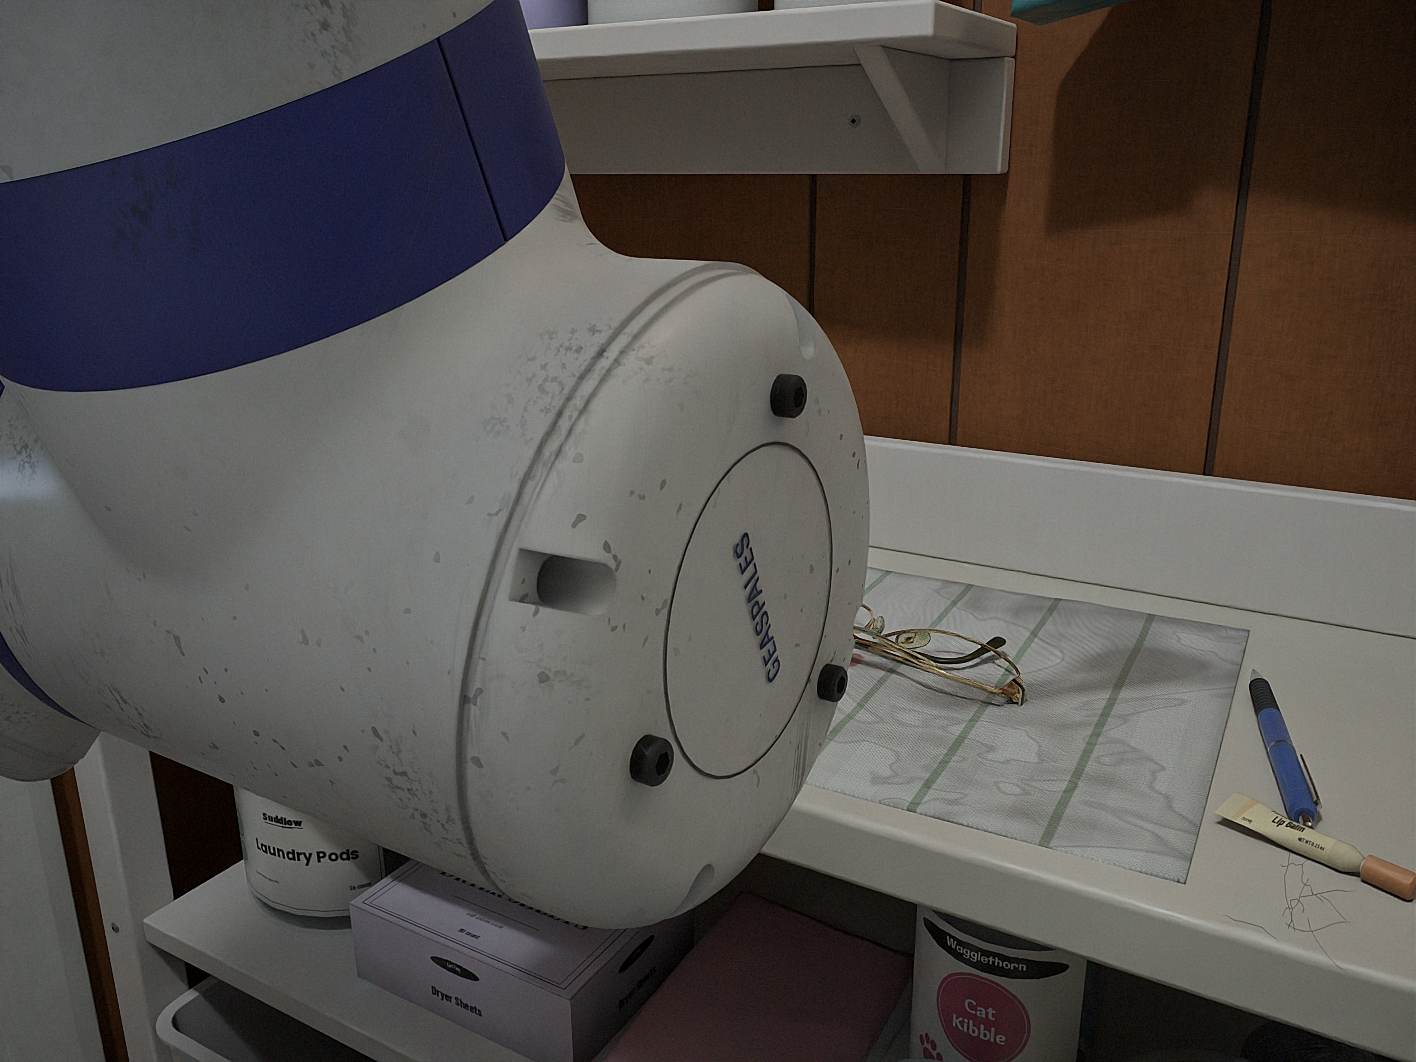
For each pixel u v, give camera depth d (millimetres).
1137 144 631
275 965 744
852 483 194
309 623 148
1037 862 412
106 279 130
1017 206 672
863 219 722
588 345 141
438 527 138
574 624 135
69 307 133
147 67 118
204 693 166
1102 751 486
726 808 172
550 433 136
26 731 229
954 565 711
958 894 425
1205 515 634
